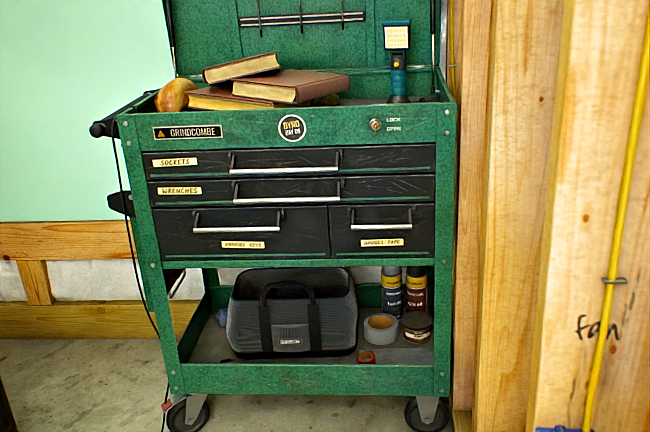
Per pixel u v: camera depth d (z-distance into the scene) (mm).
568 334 690
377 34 1704
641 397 715
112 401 1941
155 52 1838
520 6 934
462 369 1696
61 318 2246
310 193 1425
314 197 1381
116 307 2206
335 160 1358
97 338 2268
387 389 1633
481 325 1168
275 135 1377
